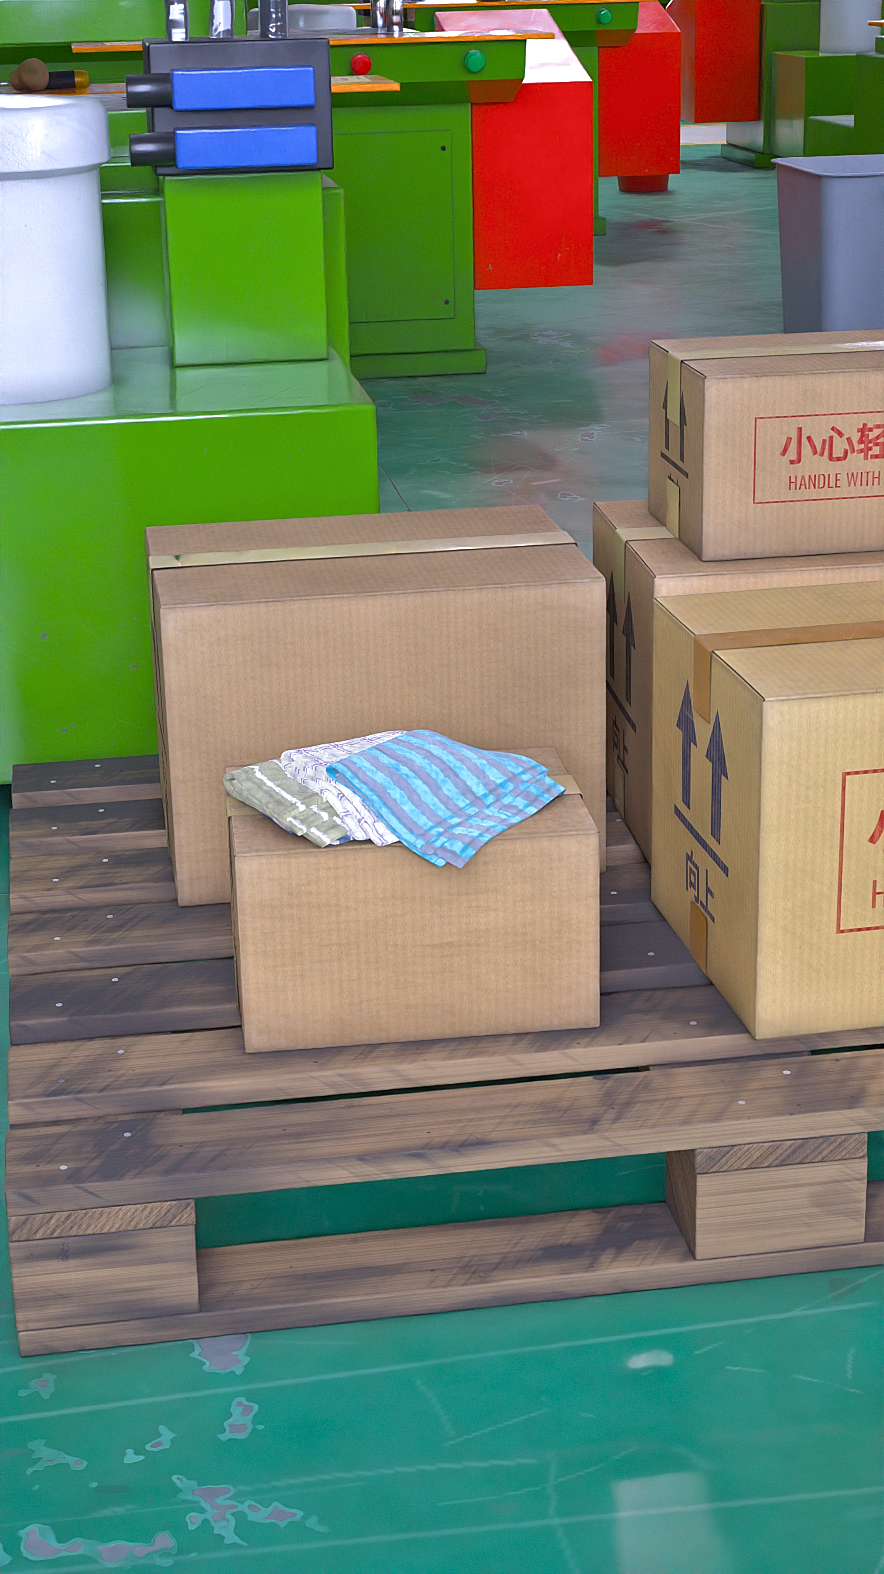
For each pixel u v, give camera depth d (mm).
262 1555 1612
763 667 1984
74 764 2718
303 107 3005
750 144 10868
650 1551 1607
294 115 3007
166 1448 1729
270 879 1956
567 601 2273
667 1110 1894
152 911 2303
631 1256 1922
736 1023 2041
